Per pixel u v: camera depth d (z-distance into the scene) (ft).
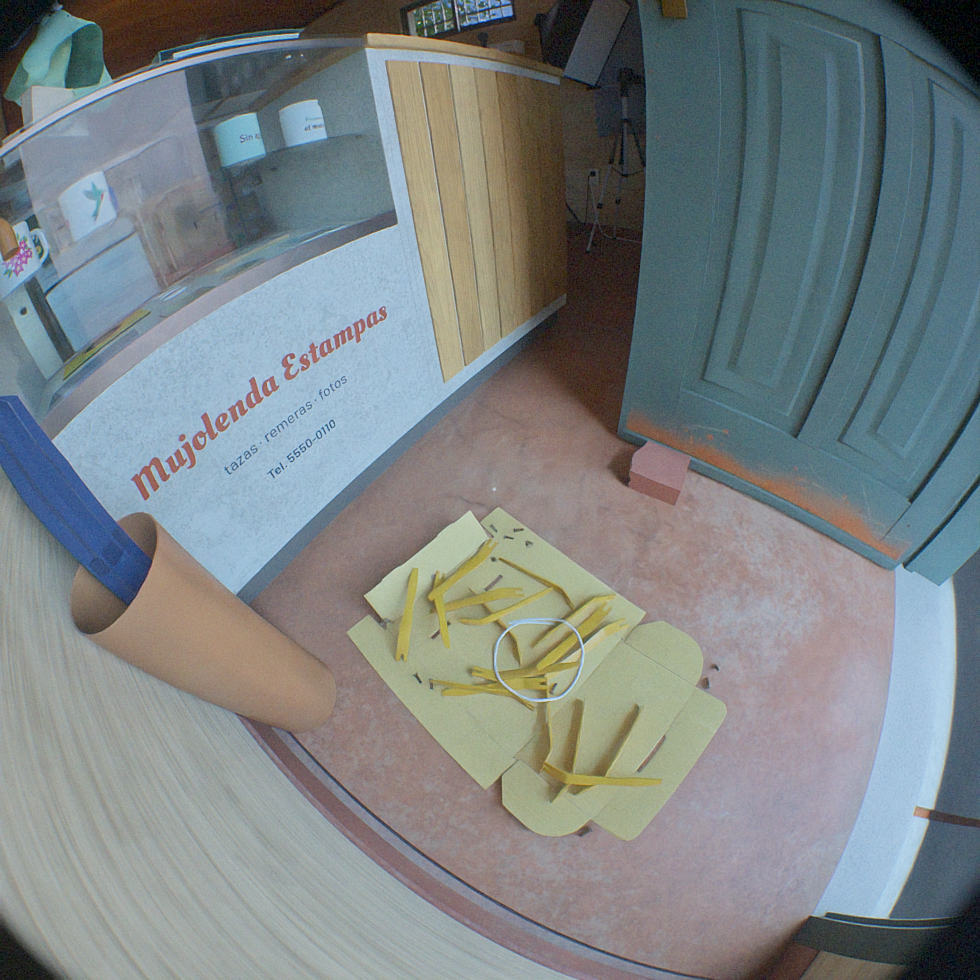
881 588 1.845
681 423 2.635
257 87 8.294
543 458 3.071
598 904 1.106
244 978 0.216
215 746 1.171
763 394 2.061
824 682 1.591
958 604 1.472
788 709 1.564
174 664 0.979
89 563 0.867
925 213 0.639
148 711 0.944
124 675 0.979
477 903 1.184
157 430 1.456
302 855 0.888
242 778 1.113
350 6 4.796
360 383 2.458
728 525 2.451
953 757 0.763
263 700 1.402
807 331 1.609
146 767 0.673
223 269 2.005
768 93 0.838
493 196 2.591
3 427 0.546
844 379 1.579
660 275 2.014
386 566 2.564
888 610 1.722
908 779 0.905
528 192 2.897
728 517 2.495
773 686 1.680
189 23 2.618
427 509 2.853
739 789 1.356
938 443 1.243
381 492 3.015
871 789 1.015
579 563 2.426
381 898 0.897
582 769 1.558
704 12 0.626
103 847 0.287
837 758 1.257
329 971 0.377
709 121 1.157
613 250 6.876
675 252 1.849
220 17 3.093
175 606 0.962
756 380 2.050
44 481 0.698
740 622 1.986
